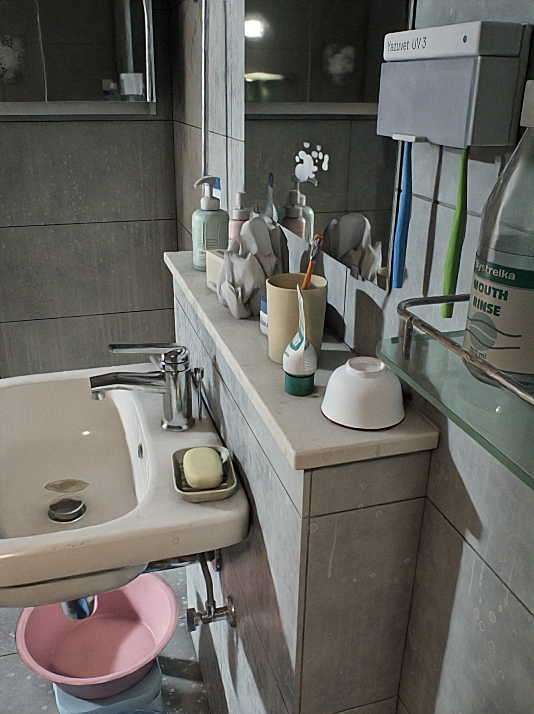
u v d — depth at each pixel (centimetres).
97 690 121.1
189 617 103.0
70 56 160.0
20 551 74.1
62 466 114.5
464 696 64.4
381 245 70.8
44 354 210.5
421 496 68.1
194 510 81.8
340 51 75.7
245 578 93.3
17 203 190.9
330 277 87.5
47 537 76.5
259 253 89.5
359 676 76.1
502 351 37.9
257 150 111.9
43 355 210.6
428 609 70.0
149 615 141.0
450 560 64.5
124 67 164.5
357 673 75.8
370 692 77.9
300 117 90.5
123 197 199.1
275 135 101.8
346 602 70.7
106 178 195.5
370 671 76.3
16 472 112.1
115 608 144.4
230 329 89.6
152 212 203.4
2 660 156.8
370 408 63.1
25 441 117.4
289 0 89.8
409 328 42.3
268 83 102.5
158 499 83.9
